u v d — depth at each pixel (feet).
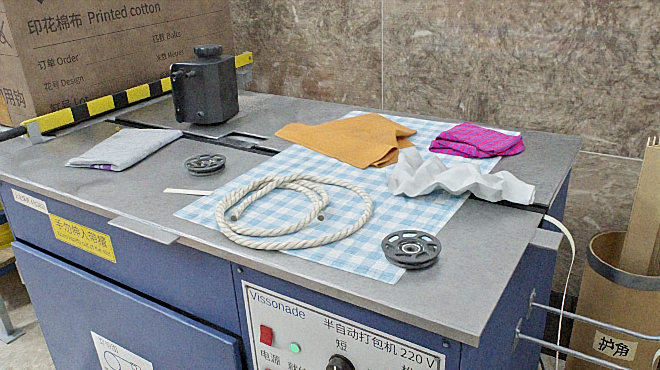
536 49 3.868
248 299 2.217
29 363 5.042
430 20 4.207
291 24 4.928
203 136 3.346
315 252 2.043
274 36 5.086
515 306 2.294
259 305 2.192
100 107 3.702
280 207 2.394
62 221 2.846
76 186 2.715
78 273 2.898
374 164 2.730
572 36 3.708
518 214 2.242
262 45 5.207
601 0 3.531
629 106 3.689
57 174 2.869
